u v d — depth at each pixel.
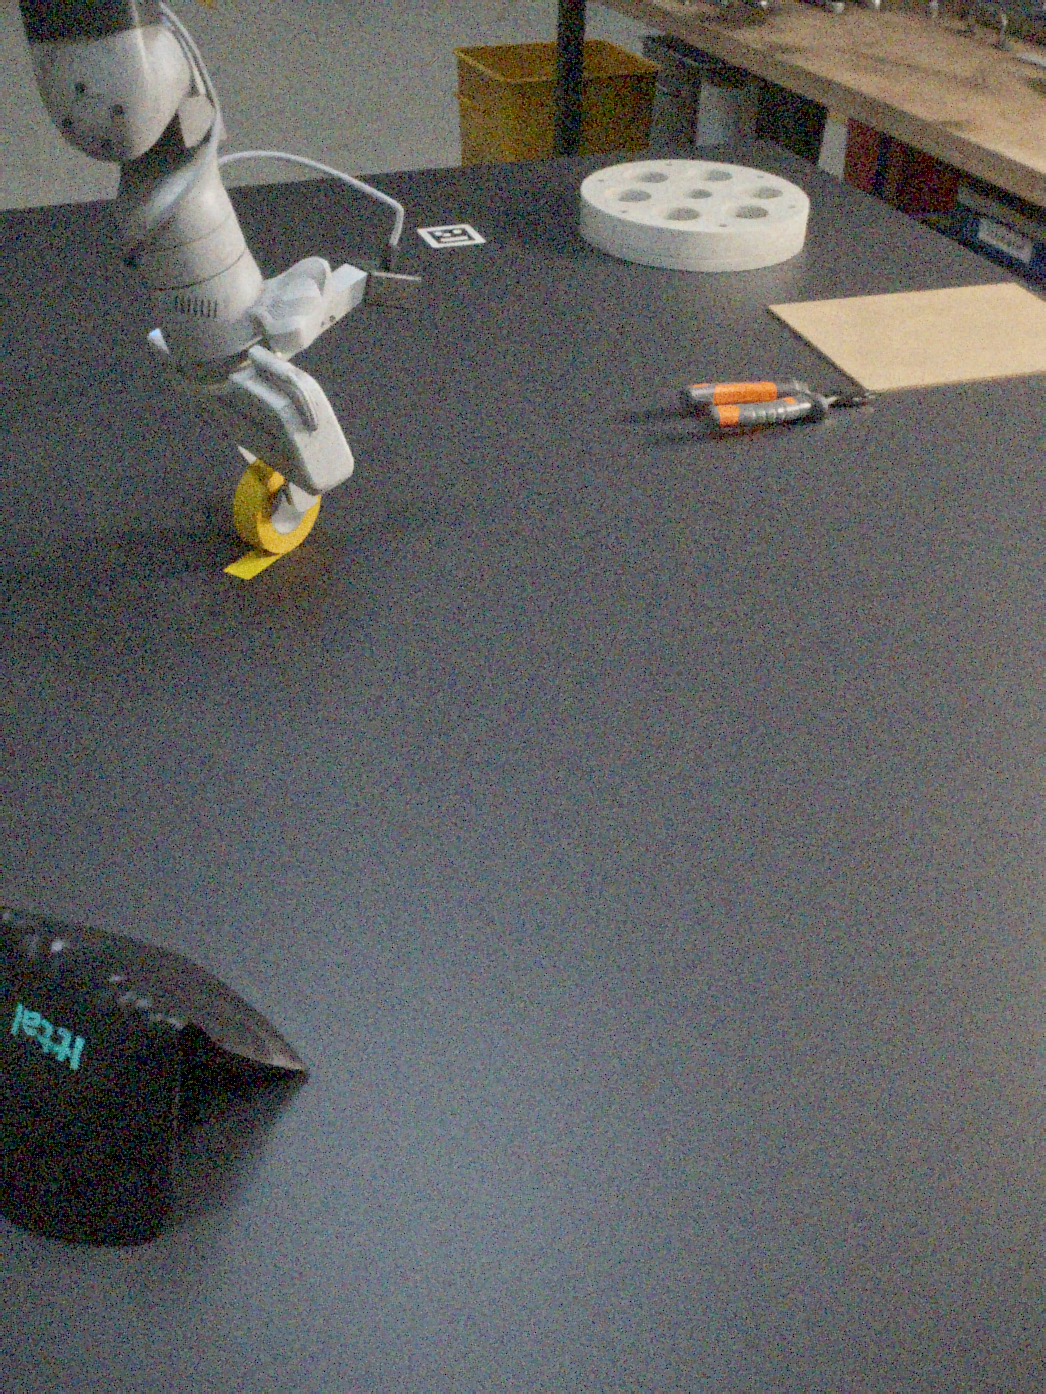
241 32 5.999
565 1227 0.603
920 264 1.574
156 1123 0.576
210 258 0.870
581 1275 0.585
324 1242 0.594
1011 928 0.752
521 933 0.741
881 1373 0.553
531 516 1.092
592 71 3.386
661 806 0.824
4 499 1.093
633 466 1.163
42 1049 0.583
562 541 1.063
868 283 1.520
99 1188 0.584
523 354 1.340
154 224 0.841
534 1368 0.552
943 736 0.885
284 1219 0.602
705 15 2.353
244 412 0.946
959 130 1.815
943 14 2.433
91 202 1.672
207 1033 0.579
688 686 0.920
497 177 1.786
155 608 0.976
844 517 1.105
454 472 1.147
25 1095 0.587
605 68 3.358
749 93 2.591
